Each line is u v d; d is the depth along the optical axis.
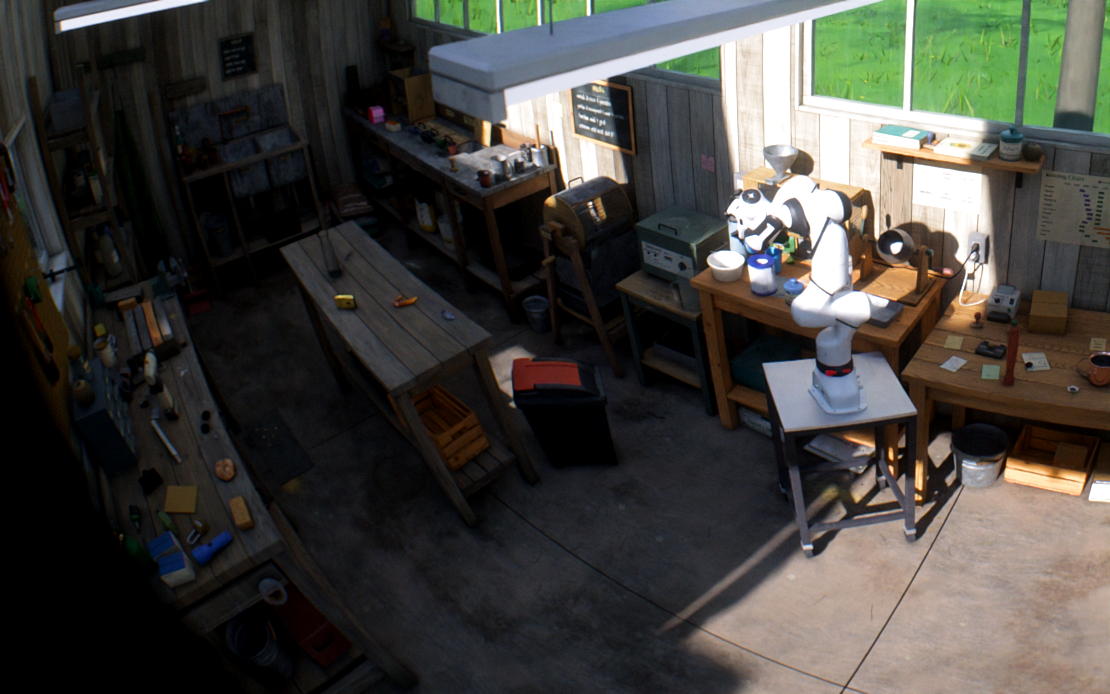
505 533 1.603
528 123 3.653
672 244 2.895
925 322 2.888
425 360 1.601
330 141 3.535
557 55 0.690
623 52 0.800
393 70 3.929
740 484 2.375
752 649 1.437
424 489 1.602
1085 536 2.191
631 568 1.694
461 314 1.955
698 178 3.267
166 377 0.558
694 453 2.518
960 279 2.921
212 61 2.322
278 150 2.632
